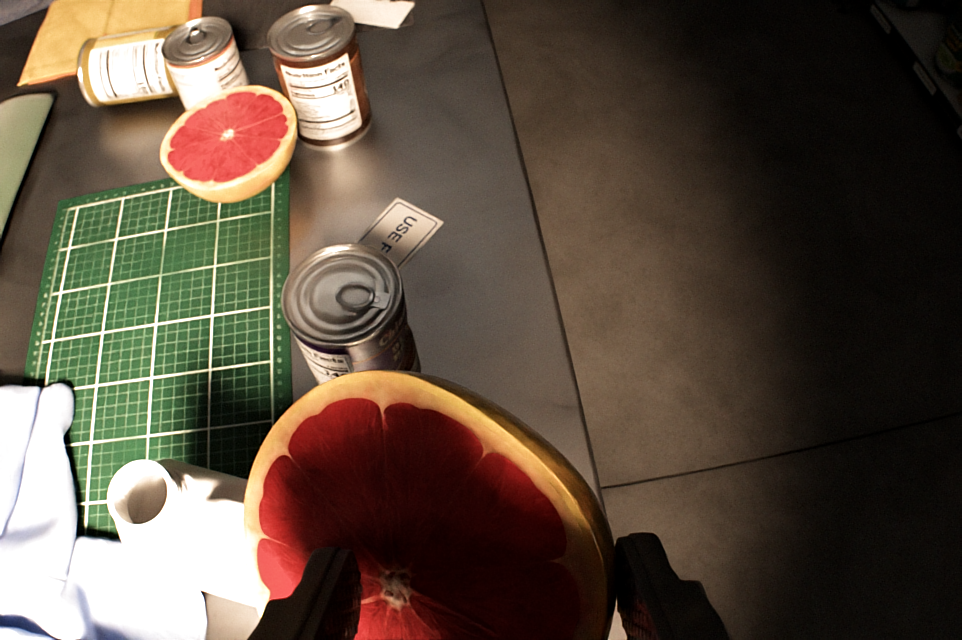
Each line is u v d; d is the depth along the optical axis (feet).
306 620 0.516
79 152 2.269
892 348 4.923
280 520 0.722
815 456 4.536
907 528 4.233
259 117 2.028
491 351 1.827
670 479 4.511
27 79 2.499
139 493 1.221
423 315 1.887
